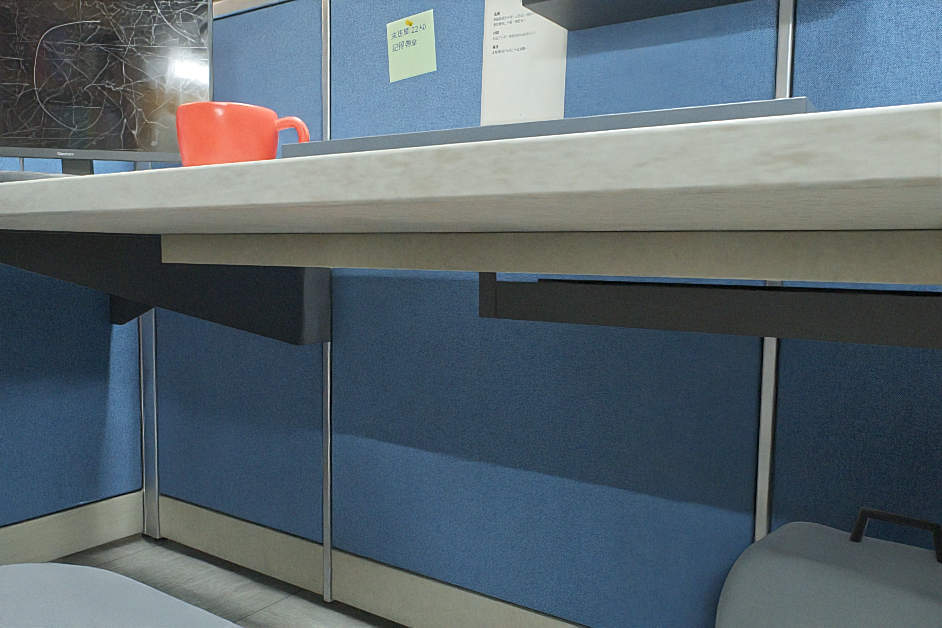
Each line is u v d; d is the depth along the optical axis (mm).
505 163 314
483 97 1212
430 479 1322
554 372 1171
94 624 477
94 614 489
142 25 1345
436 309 1292
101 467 1723
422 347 1314
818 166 248
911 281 556
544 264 726
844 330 728
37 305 1586
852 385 938
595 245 695
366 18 1339
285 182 388
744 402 1013
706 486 1049
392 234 829
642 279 1082
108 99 1346
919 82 878
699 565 1061
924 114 230
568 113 1131
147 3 1343
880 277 567
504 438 1230
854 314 722
